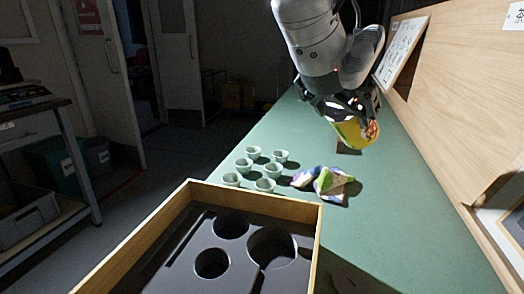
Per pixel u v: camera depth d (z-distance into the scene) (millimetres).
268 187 634
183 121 3254
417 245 475
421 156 814
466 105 578
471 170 527
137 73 4708
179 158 2472
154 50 2990
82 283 300
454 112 632
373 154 828
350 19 6799
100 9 1754
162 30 2849
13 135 1104
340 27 292
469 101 567
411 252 460
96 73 2020
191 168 2295
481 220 326
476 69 554
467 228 516
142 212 1737
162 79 3076
